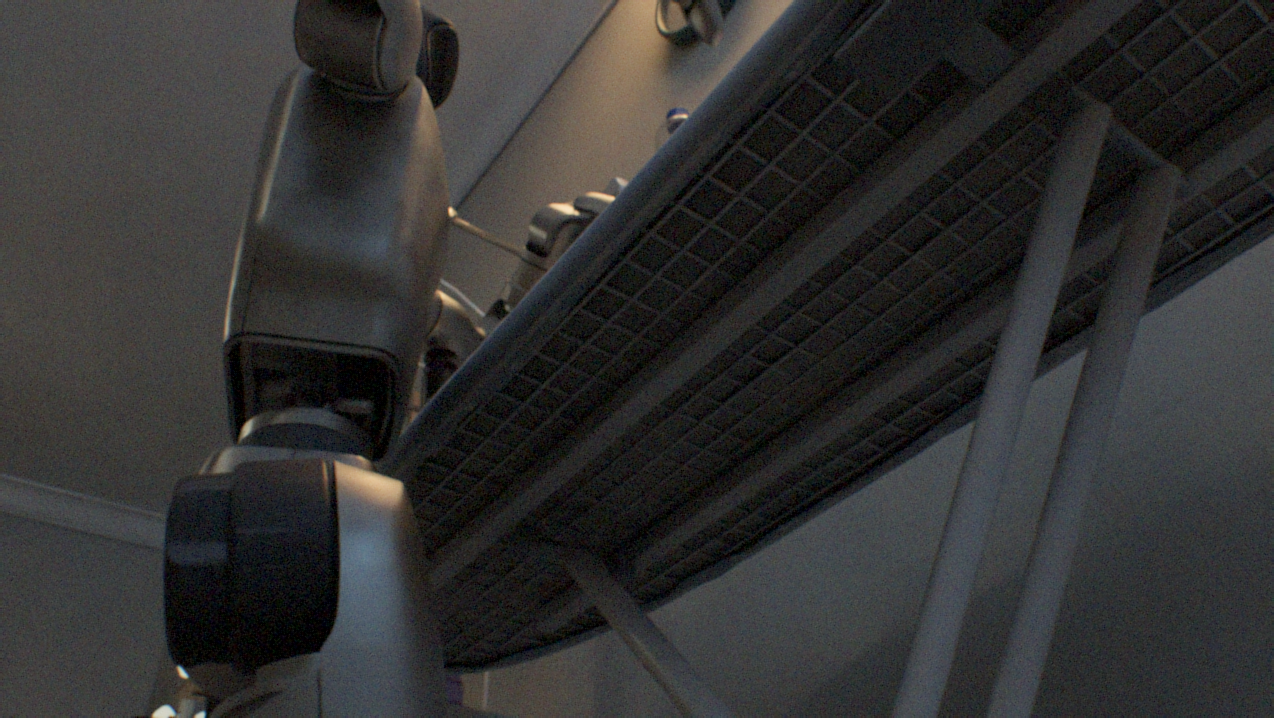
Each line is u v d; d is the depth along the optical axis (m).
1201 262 0.665
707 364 0.725
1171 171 0.549
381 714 0.382
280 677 0.394
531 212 2.173
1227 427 0.756
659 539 0.882
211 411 3.434
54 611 3.576
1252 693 0.679
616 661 1.300
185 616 0.406
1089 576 0.804
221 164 2.613
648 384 0.701
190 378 3.288
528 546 0.830
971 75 0.506
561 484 0.796
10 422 3.410
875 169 0.575
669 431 0.789
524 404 0.745
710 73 1.691
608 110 2.014
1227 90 0.561
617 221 0.603
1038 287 0.499
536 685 1.444
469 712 1.177
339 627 0.396
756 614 1.110
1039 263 0.503
